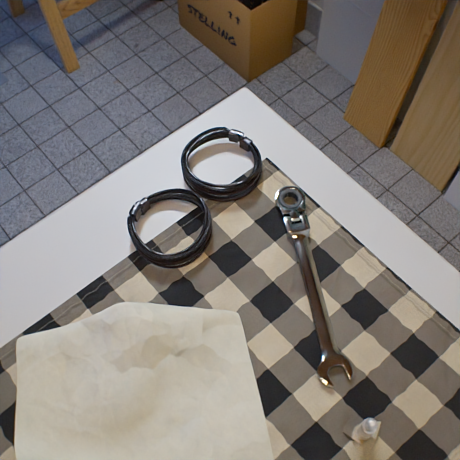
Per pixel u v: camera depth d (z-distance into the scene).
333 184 0.588
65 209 0.577
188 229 0.564
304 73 1.813
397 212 1.569
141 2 1.979
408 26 1.402
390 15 1.425
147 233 0.563
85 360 0.482
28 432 0.466
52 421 0.470
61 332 0.493
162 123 1.725
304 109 1.743
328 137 1.692
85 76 1.817
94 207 0.578
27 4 1.984
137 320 0.479
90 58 1.855
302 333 0.513
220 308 0.525
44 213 1.579
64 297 0.532
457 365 0.497
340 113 1.735
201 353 0.494
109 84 1.800
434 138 1.527
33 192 1.612
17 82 1.810
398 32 1.432
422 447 0.465
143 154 0.608
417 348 0.505
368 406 0.482
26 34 1.913
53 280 0.540
